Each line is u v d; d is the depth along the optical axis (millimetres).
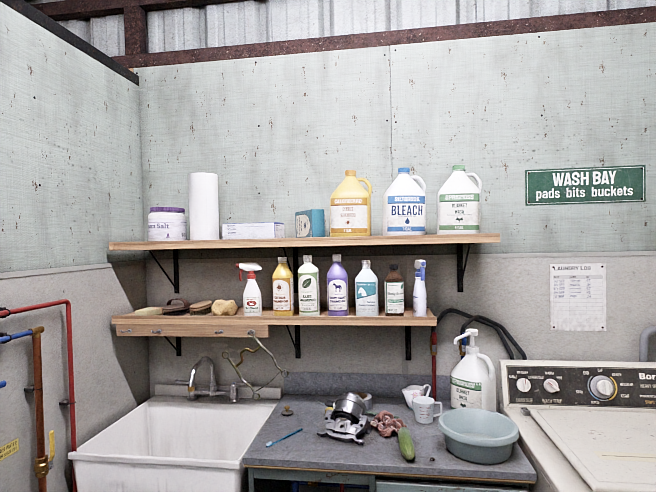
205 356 1853
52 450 1340
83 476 1472
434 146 1824
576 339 1759
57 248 1492
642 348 1679
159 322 1699
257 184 1943
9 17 1318
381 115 1853
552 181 1758
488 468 1277
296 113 1907
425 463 1313
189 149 1986
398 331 1864
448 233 1548
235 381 1980
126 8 2010
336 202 1601
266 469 1395
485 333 1811
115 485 1457
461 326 1787
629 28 1701
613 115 1719
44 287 1424
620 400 1630
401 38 1830
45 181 1445
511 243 1790
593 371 1665
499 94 1779
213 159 1970
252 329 1643
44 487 1349
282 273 1660
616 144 1720
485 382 1558
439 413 1623
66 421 1510
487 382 1564
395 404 1784
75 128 1590
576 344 1759
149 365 2041
